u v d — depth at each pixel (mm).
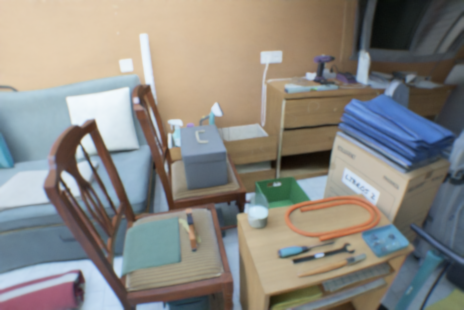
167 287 873
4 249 1300
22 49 1593
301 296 796
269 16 1842
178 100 2022
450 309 1168
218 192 1338
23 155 1716
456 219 1163
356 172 1066
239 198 1348
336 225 900
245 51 1941
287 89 1713
